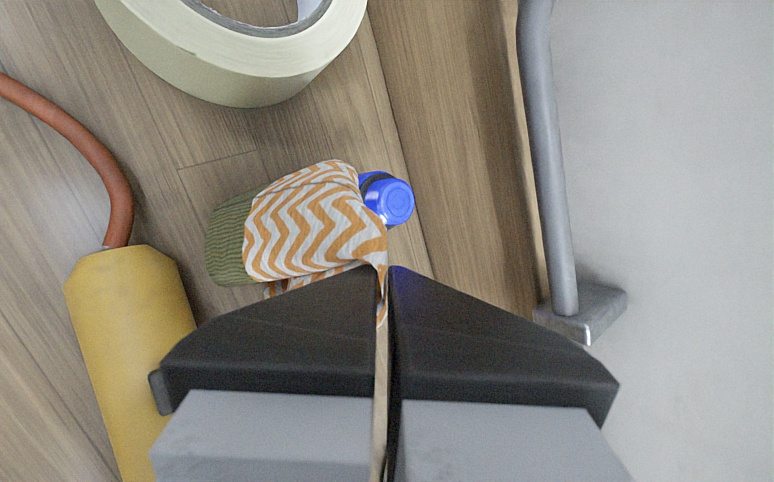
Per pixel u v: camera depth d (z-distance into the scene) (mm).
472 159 181
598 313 150
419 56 184
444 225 222
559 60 147
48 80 136
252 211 134
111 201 138
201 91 154
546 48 121
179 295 143
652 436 180
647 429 181
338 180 119
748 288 124
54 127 130
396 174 230
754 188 113
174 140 161
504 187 170
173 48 120
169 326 133
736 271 125
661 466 183
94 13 141
